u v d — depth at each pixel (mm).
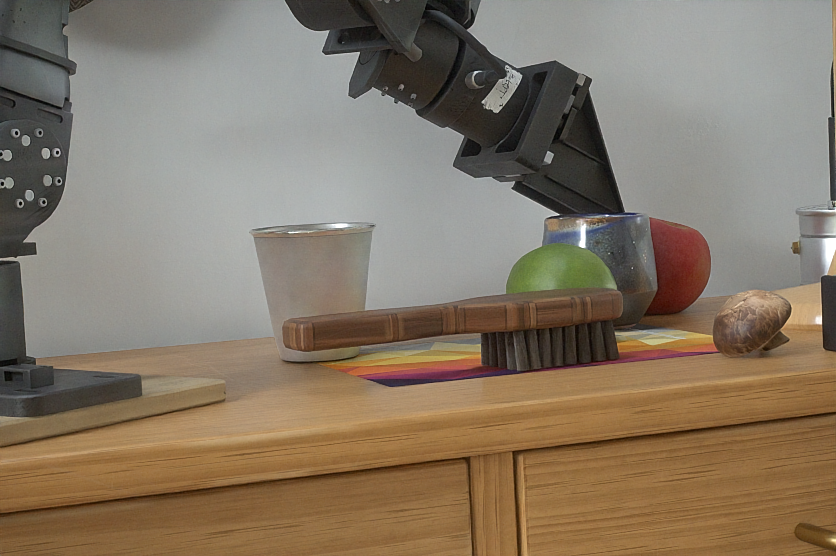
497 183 1278
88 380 849
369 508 841
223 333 1209
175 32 1185
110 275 1178
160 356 1117
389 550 846
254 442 804
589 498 884
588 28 1297
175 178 1191
